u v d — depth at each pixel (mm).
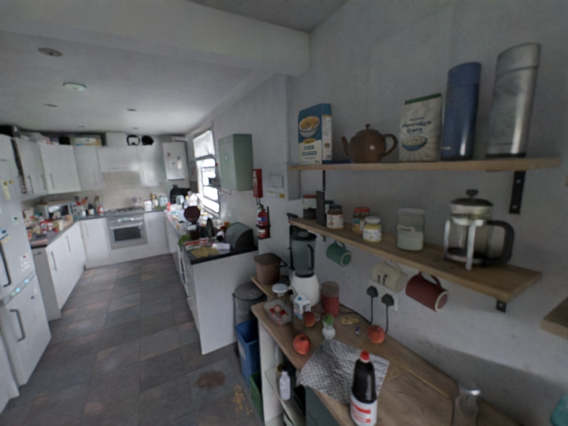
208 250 2244
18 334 1872
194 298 2233
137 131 4428
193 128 4219
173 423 1609
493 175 696
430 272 685
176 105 2711
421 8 810
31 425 1635
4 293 1771
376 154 884
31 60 1495
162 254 4796
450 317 847
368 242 914
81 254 3964
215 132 3133
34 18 816
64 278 3102
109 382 1943
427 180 860
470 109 621
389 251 816
